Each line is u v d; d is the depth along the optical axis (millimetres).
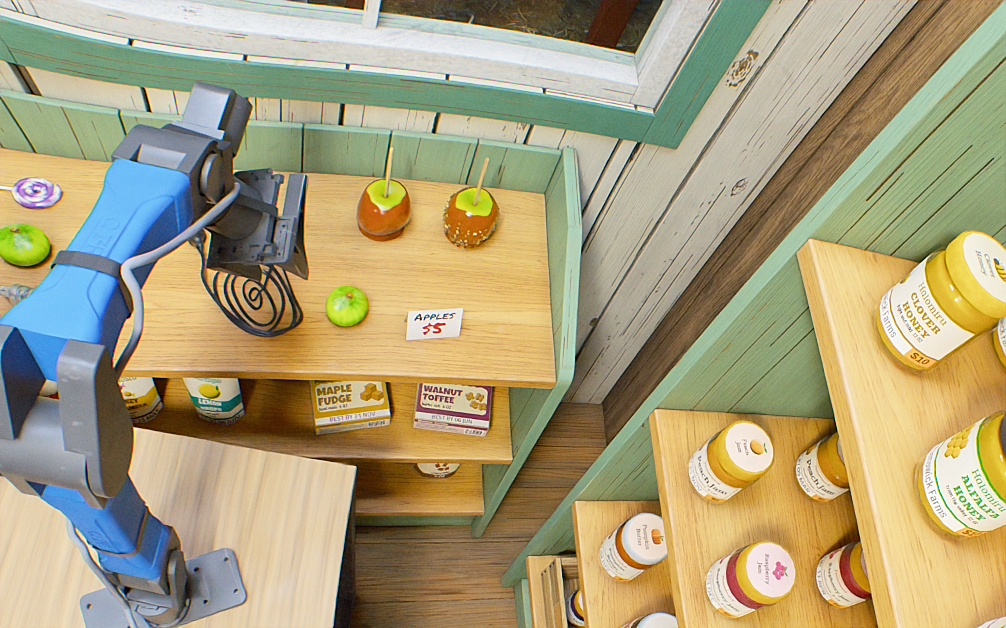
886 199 565
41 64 696
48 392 885
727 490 831
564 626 1311
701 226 1324
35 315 369
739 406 922
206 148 488
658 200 1234
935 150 511
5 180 763
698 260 1427
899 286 566
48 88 727
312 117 891
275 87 816
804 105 1057
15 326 361
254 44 759
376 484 1463
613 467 1060
